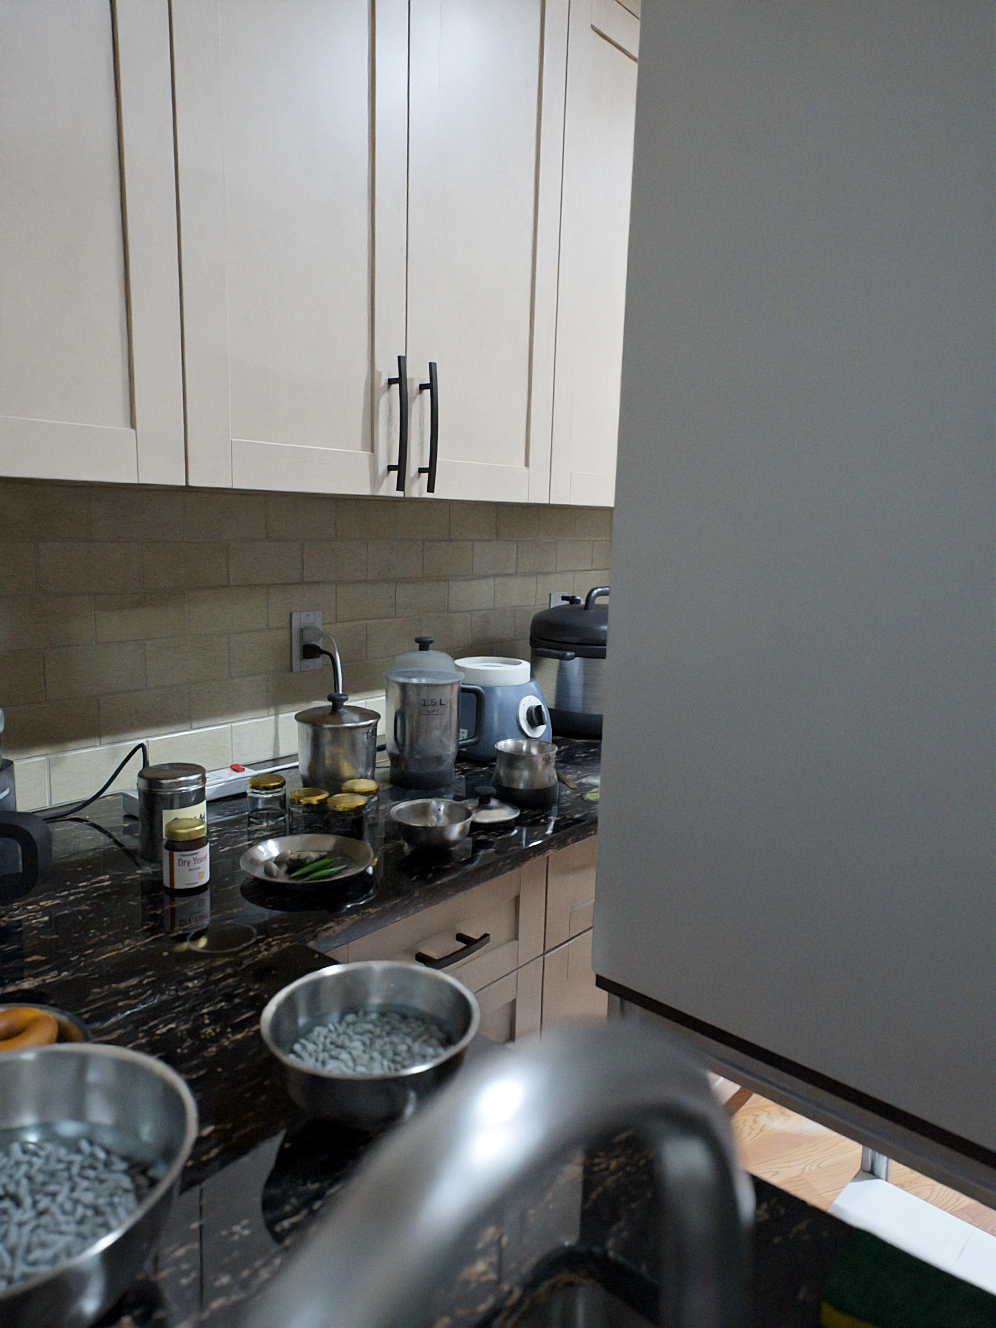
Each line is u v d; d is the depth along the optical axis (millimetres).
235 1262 586
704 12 790
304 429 1311
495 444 1626
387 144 1351
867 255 720
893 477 722
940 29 673
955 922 725
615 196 1801
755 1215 638
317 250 1291
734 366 801
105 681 1466
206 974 935
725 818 851
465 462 1561
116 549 1452
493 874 1265
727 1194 250
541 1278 591
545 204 1634
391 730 1566
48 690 1400
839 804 777
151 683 1526
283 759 1731
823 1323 551
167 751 1565
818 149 737
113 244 1077
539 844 1340
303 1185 652
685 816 880
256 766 1680
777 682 803
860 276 724
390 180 1364
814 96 736
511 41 1531
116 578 1458
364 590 1855
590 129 1716
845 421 742
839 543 755
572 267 1714
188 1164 670
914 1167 784
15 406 1018
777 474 785
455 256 1494
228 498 1592
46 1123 634
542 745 1566
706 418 824
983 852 706
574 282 1725
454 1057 695
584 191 1726
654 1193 654
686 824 880
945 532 701
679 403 840
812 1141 2117
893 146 700
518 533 2205
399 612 1937
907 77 690
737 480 810
